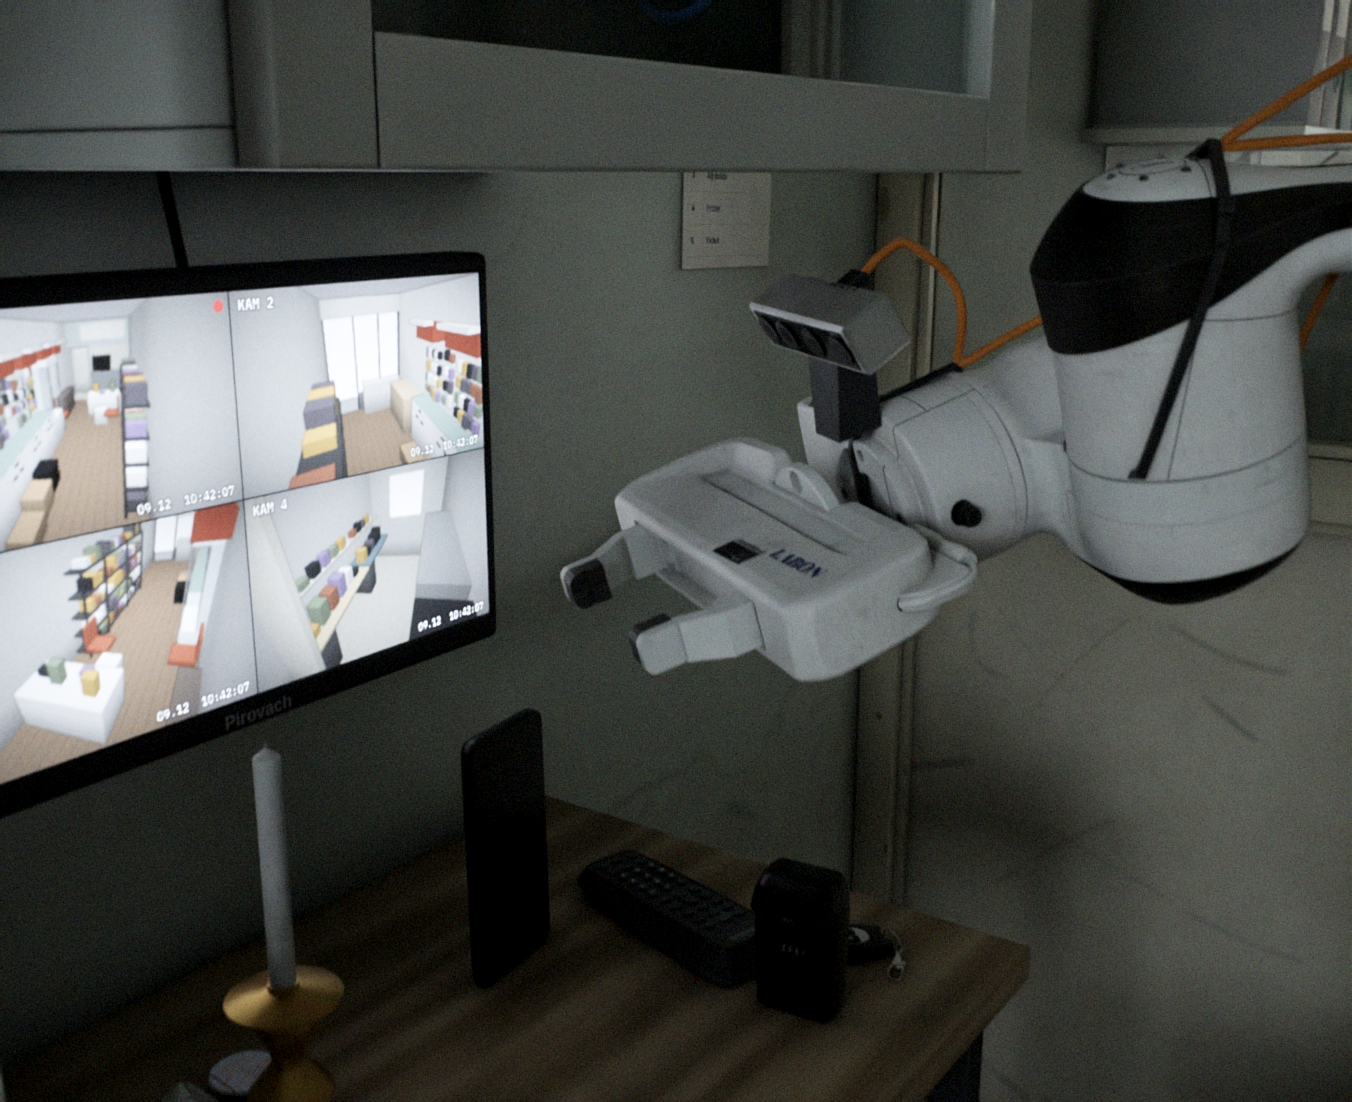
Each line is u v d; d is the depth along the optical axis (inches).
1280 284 21.64
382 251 39.68
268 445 32.23
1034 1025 67.43
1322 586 55.97
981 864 67.27
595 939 38.81
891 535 23.20
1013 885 66.53
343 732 41.19
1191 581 23.47
